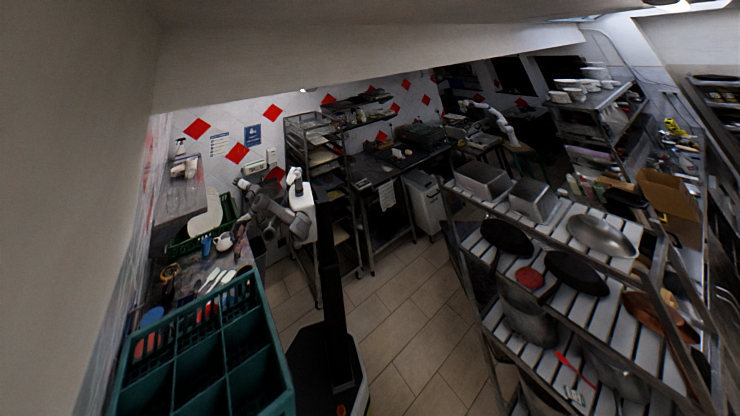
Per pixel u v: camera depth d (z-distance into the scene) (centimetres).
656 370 83.9
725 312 120.8
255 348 67.2
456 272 203.8
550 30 335.7
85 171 32.2
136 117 62.7
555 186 309.1
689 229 155.0
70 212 28.9
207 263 158.1
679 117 319.8
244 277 82.7
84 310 37.0
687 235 150.7
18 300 20.4
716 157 285.1
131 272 78.5
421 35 184.6
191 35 103.9
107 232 45.7
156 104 88.4
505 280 119.9
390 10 101.1
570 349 115.3
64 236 27.9
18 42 17.5
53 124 23.3
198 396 54.7
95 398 48.5
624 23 367.3
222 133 250.5
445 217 249.0
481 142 306.2
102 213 41.5
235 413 60.1
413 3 88.2
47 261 24.6
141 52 61.2
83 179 31.8
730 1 203.4
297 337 151.2
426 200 245.4
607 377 101.5
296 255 221.6
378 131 345.5
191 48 101.8
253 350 66.8
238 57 109.9
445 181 157.3
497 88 520.1
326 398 123.6
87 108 30.9
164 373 60.4
